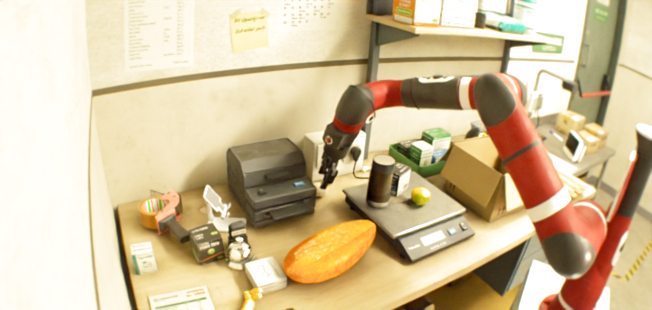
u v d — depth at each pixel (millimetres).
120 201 1229
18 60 211
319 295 955
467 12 1296
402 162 1534
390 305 944
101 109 1073
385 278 1018
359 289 979
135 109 1129
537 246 1404
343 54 1399
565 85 1761
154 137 1199
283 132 1425
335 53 1382
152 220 1104
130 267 975
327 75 1406
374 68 1428
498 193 1199
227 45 1186
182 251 1057
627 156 2920
